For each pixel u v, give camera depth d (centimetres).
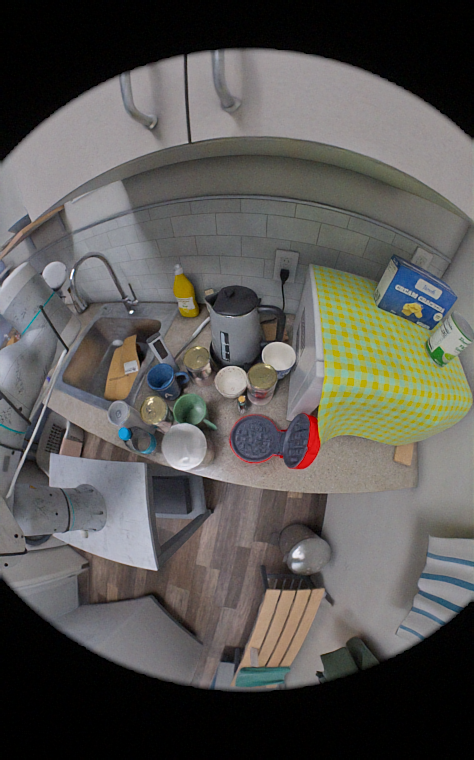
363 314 34.8
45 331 18.7
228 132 8.8
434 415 26.0
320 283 39.7
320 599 43.1
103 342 80.7
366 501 61.9
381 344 30.8
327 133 7.3
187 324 69.0
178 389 52.2
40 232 37.3
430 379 26.5
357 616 20.9
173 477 99.8
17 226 20.2
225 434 48.9
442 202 9.6
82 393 53.3
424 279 25.1
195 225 45.6
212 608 61.3
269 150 17.9
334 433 40.1
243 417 48.4
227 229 46.2
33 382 16.1
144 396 54.0
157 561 29.7
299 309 55.5
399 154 6.1
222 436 48.7
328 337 31.1
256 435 46.2
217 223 44.7
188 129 8.3
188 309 66.8
